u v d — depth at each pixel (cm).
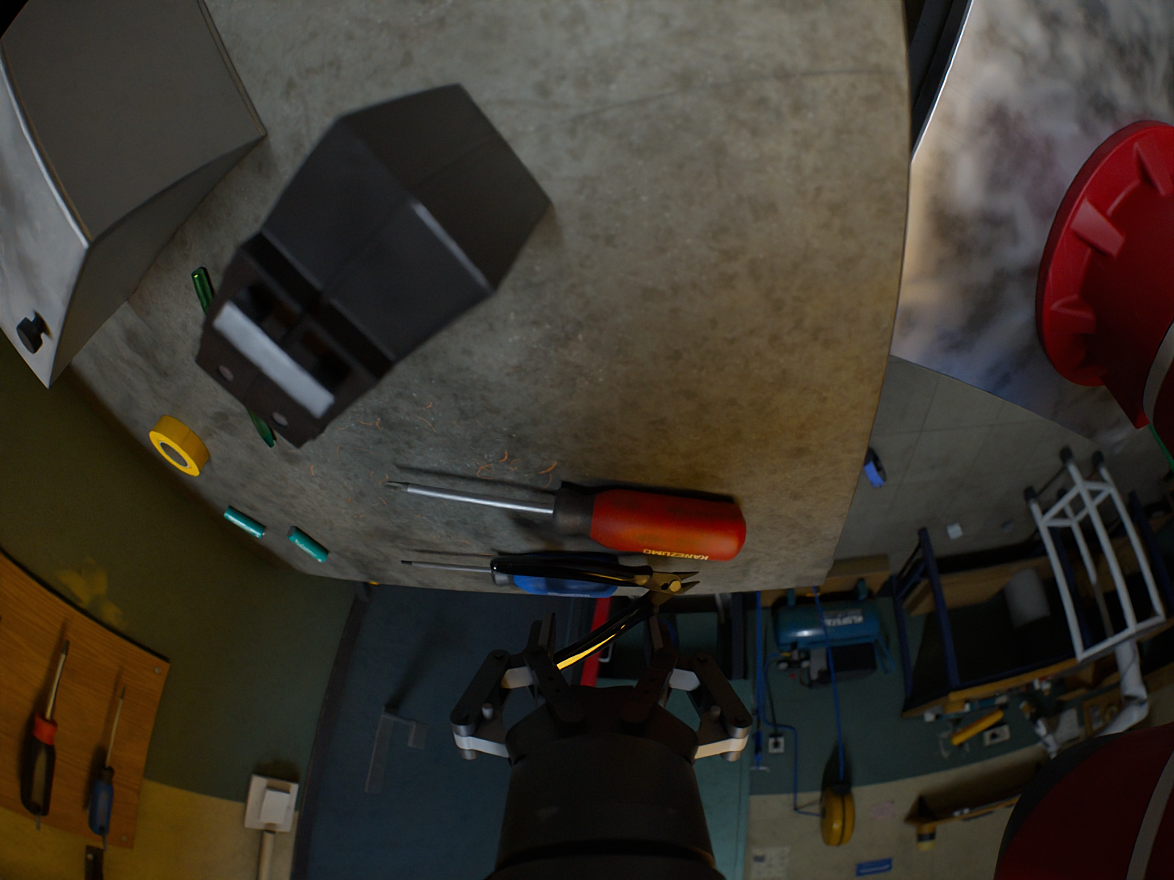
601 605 165.5
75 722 14.4
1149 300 9.5
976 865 104.6
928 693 177.9
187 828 22.2
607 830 9.4
